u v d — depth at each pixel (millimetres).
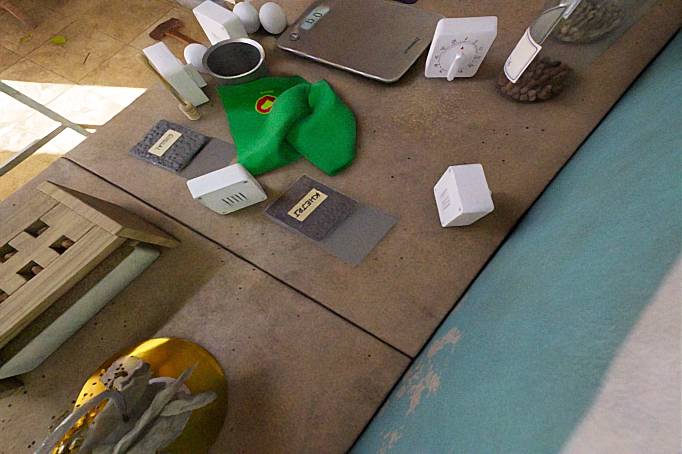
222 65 420
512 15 434
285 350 312
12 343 329
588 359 124
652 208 162
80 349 334
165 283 350
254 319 326
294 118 378
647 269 133
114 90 1631
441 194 330
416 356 307
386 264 332
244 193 337
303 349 311
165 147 407
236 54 416
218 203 337
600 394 110
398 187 363
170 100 446
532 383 141
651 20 406
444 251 331
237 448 288
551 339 151
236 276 344
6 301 270
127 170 411
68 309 307
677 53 335
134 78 1648
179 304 340
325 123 378
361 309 318
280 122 372
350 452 281
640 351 109
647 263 136
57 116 1138
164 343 324
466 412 168
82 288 342
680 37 376
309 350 310
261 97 422
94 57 1727
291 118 374
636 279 134
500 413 145
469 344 223
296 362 307
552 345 147
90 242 282
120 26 1792
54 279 272
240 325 325
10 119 1623
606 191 219
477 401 167
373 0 448
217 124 423
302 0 489
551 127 370
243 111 423
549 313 167
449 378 212
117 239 283
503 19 434
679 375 94
